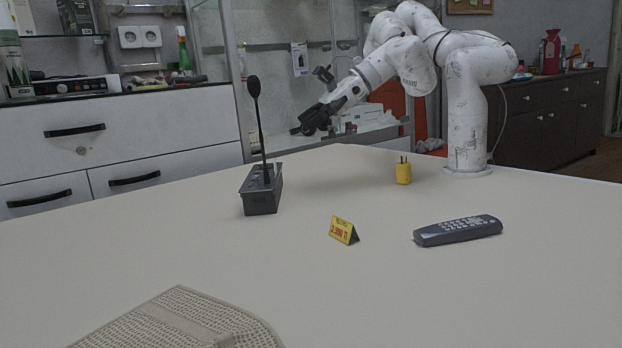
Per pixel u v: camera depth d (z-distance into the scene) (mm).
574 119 3237
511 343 420
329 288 555
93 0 1463
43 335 508
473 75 930
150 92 1227
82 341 484
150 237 796
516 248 619
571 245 613
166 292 579
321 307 513
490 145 2708
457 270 572
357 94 907
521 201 807
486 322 456
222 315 511
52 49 1419
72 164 1144
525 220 716
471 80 932
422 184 972
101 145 1178
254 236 755
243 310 518
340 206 873
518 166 2857
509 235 664
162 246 748
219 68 1719
